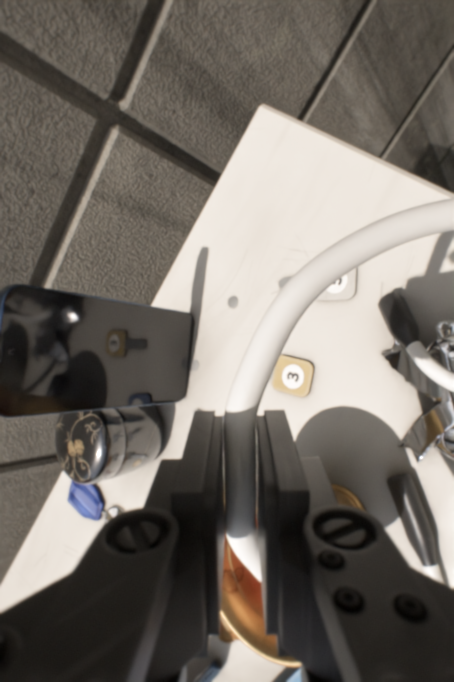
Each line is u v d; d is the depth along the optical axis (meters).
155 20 0.296
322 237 0.265
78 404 0.247
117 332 0.264
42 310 0.222
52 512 0.426
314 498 0.077
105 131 0.323
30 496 0.540
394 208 0.240
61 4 0.254
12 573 0.465
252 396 0.093
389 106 0.532
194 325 0.324
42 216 0.324
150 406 0.332
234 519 0.098
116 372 0.267
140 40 0.300
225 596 0.198
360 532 0.059
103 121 0.317
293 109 0.428
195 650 0.063
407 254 0.234
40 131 0.287
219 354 0.309
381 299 0.228
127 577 0.051
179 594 0.059
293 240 0.278
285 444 0.082
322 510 0.064
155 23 0.296
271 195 0.290
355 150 0.257
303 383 0.264
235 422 0.093
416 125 0.602
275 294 0.283
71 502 0.398
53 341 0.229
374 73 0.475
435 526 0.218
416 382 0.216
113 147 0.327
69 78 0.285
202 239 0.325
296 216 0.277
